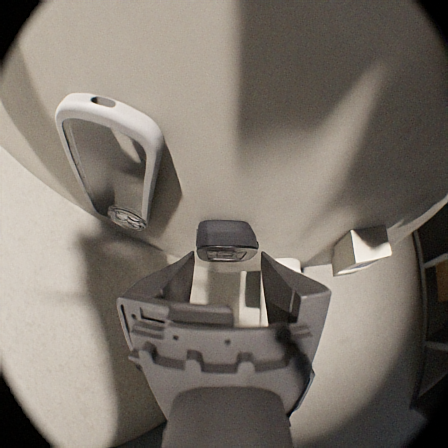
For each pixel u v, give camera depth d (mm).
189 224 196
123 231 245
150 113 68
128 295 61
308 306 67
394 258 564
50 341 78
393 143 61
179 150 92
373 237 171
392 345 394
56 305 108
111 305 203
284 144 84
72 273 147
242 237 164
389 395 249
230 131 80
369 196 116
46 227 113
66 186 119
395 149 64
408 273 484
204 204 151
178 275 98
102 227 212
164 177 116
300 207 146
